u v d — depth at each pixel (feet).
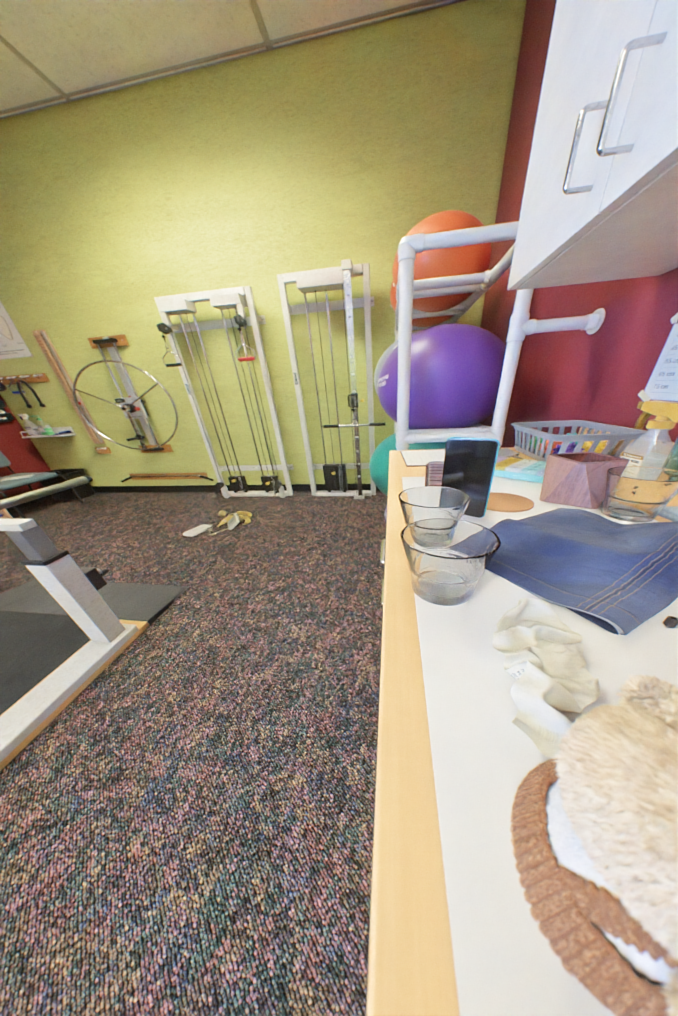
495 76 5.072
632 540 1.210
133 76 5.528
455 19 4.826
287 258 6.793
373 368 7.791
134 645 4.131
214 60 5.335
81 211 6.839
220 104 5.666
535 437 2.972
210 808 2.443
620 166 1.247
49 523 8.677
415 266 4.267
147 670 3.734
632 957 0.291
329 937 1.834
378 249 6.493
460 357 3.517
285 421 8.902
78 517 9.008
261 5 4.619
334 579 5.311
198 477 10.371
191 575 5.692
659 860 0.236
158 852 2.222
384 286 6.829
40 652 3.975
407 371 3.452
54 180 6.605
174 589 5.265
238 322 6.824
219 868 2.129
